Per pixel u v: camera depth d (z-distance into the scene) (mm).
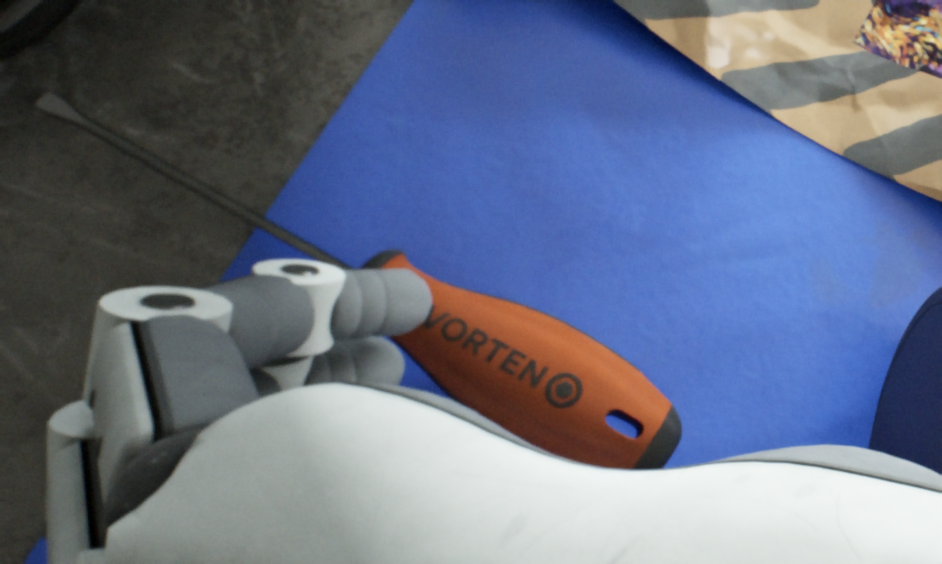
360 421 77
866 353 231
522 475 78
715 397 213
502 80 215
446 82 210
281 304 119
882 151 246
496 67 216
